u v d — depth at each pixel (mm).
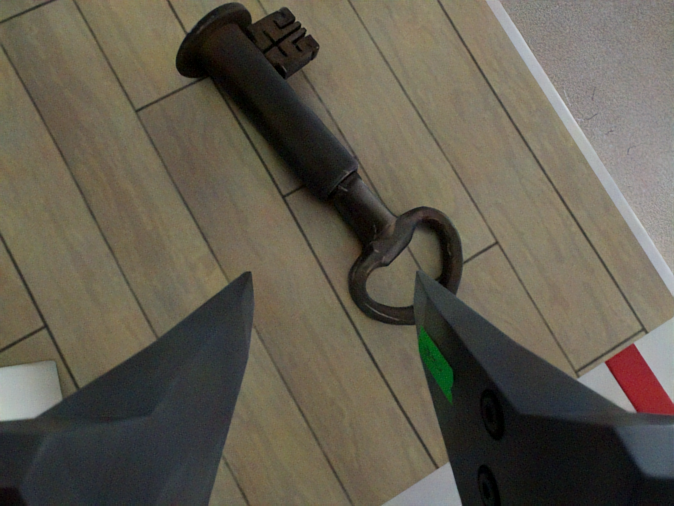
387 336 208
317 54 223
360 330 208
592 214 222
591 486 56
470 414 91
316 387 204
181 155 212
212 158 213
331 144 194
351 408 204
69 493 54
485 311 213
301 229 212
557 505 64
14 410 164
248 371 203
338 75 222
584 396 76
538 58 1220
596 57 1232
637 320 217
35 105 211
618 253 220
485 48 229
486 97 226
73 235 205
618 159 1200
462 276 214
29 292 201
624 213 224
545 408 73
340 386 204
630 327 216
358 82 222
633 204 1188
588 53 1232
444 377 102
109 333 201
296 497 198
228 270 207
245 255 209
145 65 216
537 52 1222
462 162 221
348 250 212
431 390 113
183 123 214
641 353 216
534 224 219
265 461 199
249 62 191
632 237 222
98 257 204
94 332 200
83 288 202
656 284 220
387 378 206
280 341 205
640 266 220
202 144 214
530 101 227
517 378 81
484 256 216
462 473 97
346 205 198
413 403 206
